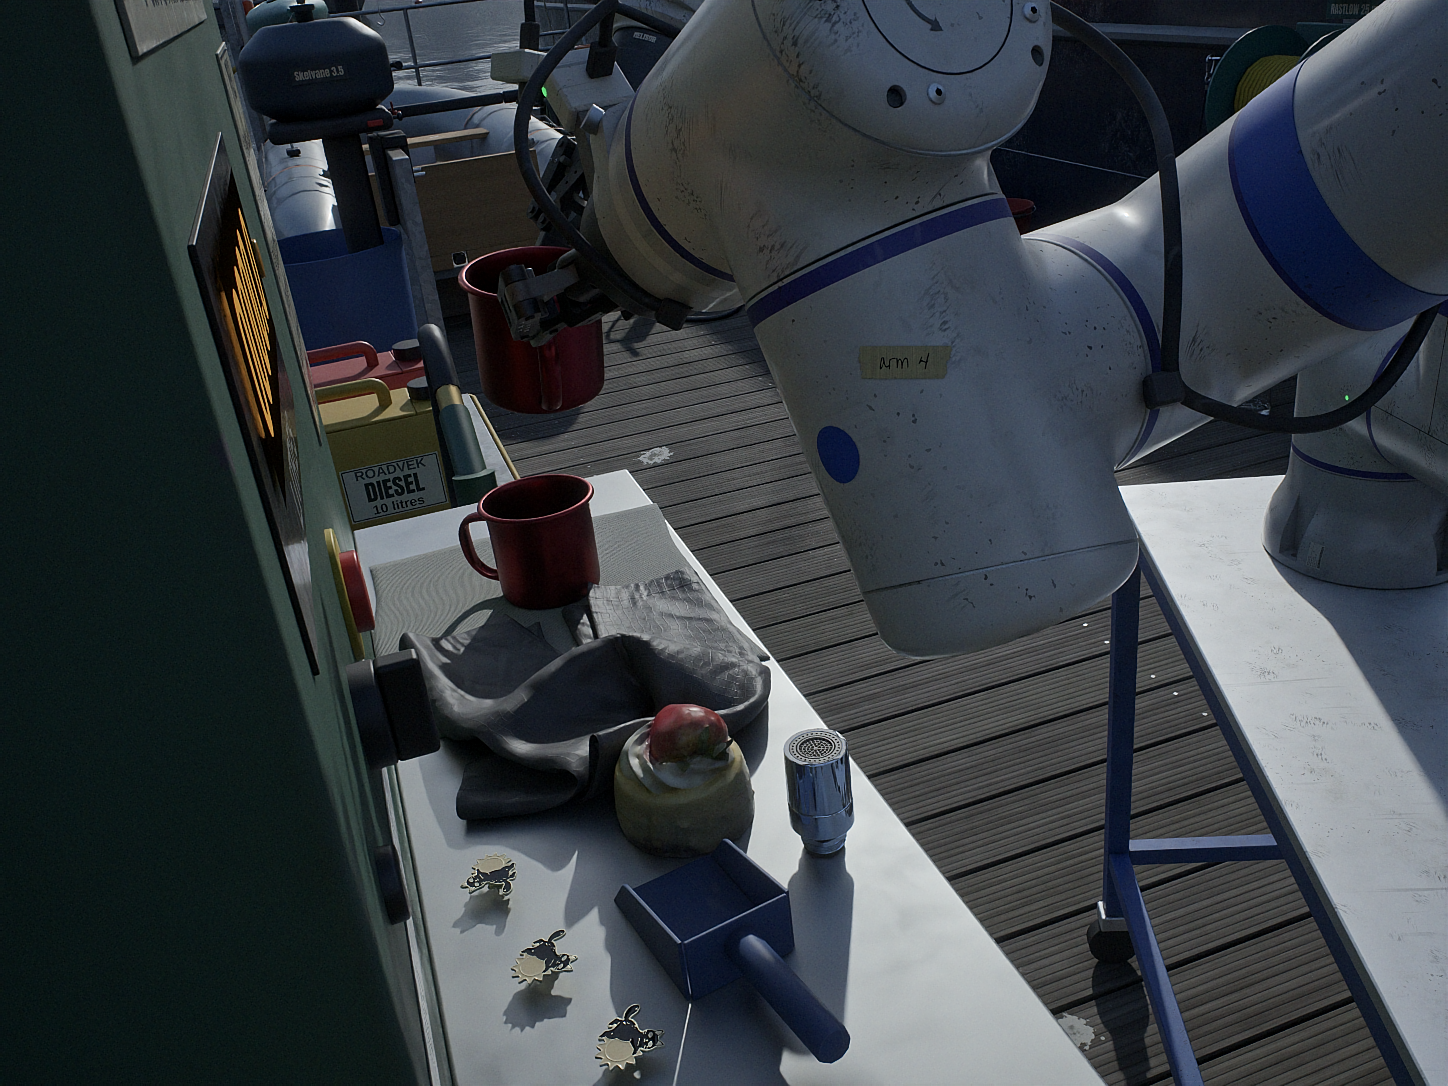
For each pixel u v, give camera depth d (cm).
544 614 95.3
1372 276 42.0
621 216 50.1
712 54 40.2
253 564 30.8
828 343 41.4
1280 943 177.6
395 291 340.8
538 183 52.1
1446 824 90.4
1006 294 41.2
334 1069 37.1
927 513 41.2
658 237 48.6
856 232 40.2
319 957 35.4
